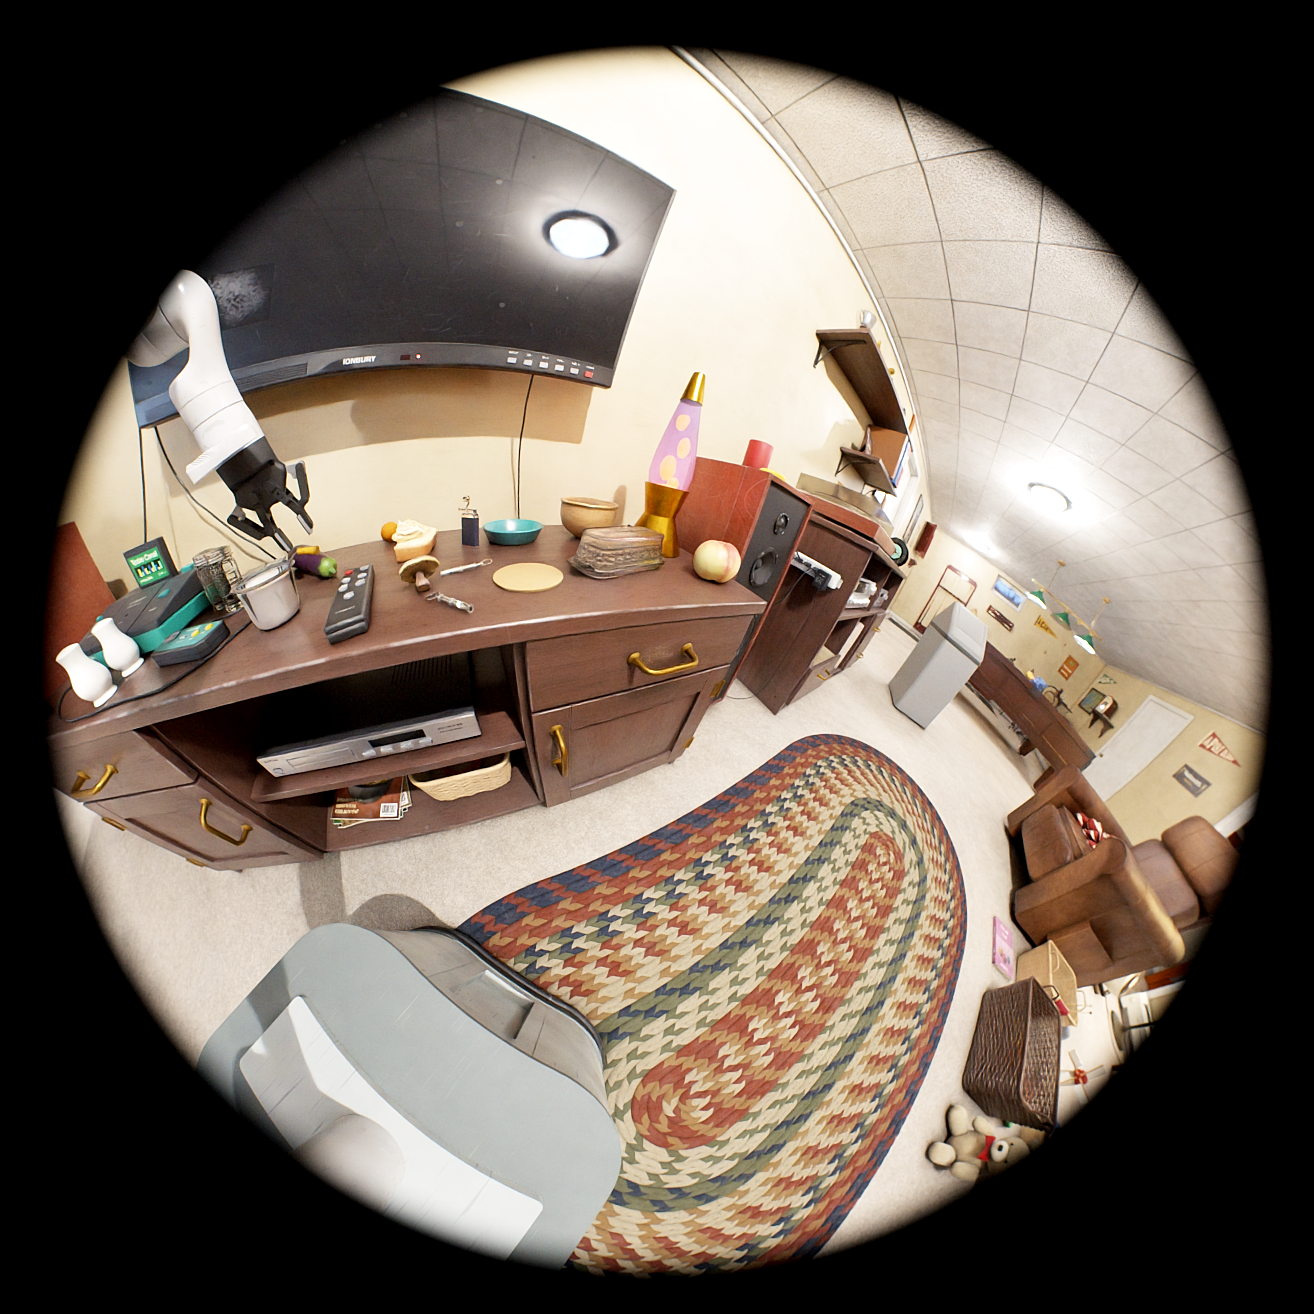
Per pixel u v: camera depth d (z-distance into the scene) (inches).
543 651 11.58
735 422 26.62
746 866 22.96
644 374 18.34
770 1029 8.96
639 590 14.73
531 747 16.32
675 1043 8.26
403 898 11.74
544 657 11.81
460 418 13.70
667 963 14.31
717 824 26.58
